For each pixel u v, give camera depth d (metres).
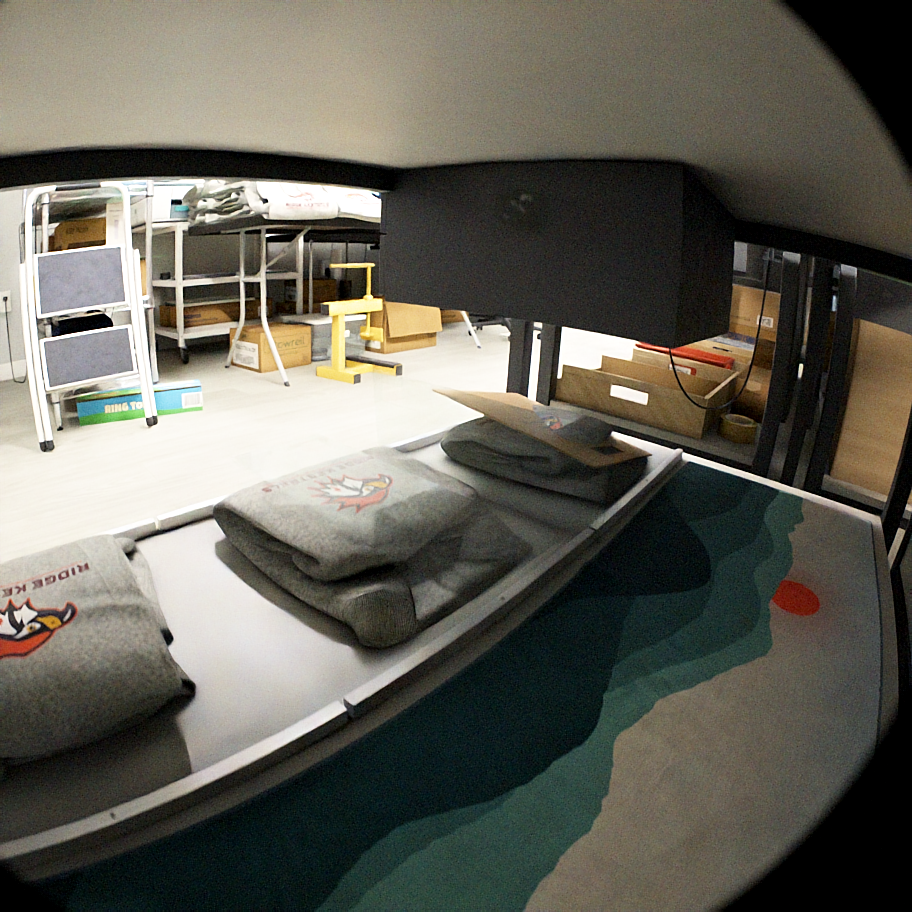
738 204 0.682
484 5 0.219
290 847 0.277
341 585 0.571
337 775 0.348
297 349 2.649
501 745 0.378
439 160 0.743
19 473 1.300
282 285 3.705
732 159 0.434
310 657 0.486
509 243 0.732
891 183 0.278
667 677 0.434
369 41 0.285
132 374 1.699
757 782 0.281
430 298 0.868
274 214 1.830
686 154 0.472
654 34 0.210
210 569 0.622
